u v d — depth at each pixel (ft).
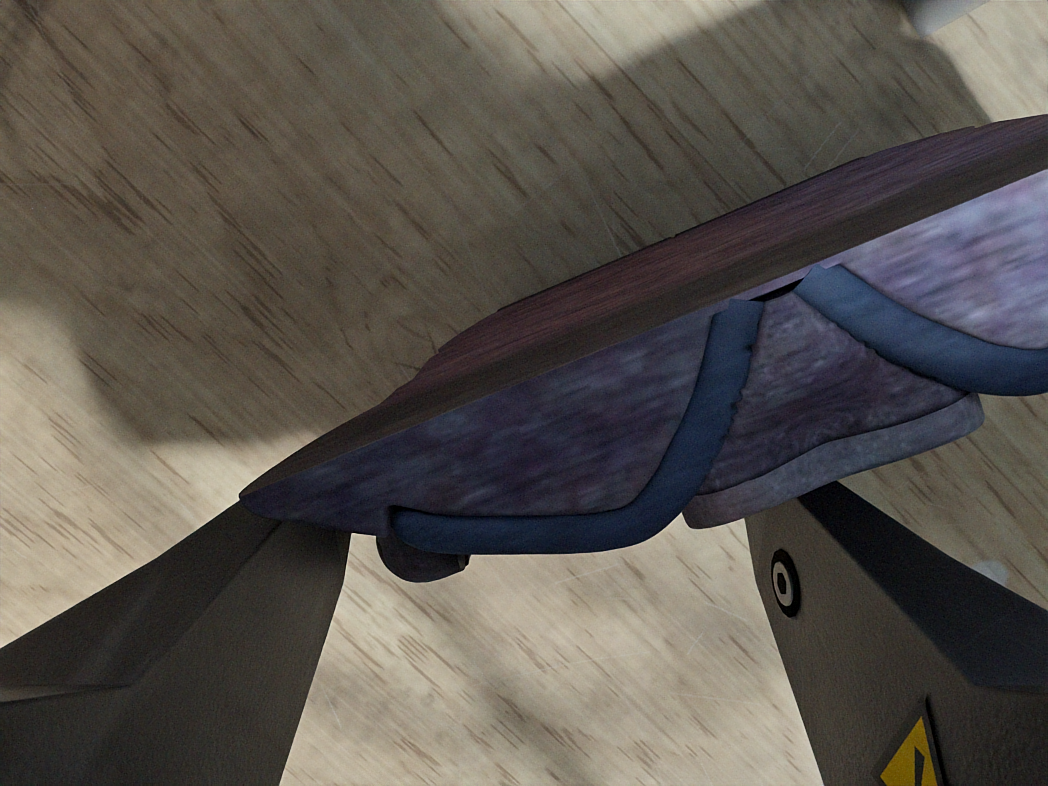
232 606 0.290
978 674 0.237
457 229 0.554
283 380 0.582
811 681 0.338
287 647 0.337
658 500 0.298
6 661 0.248
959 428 0.294
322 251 0.561
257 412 0.588
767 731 0.629
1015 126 0.377
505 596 0.612
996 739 0.225
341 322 0.571
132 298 0.573
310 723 0.643
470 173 0.545
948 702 0.246
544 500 0.300
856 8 0.514
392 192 0.550
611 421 0.292
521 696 0.631
